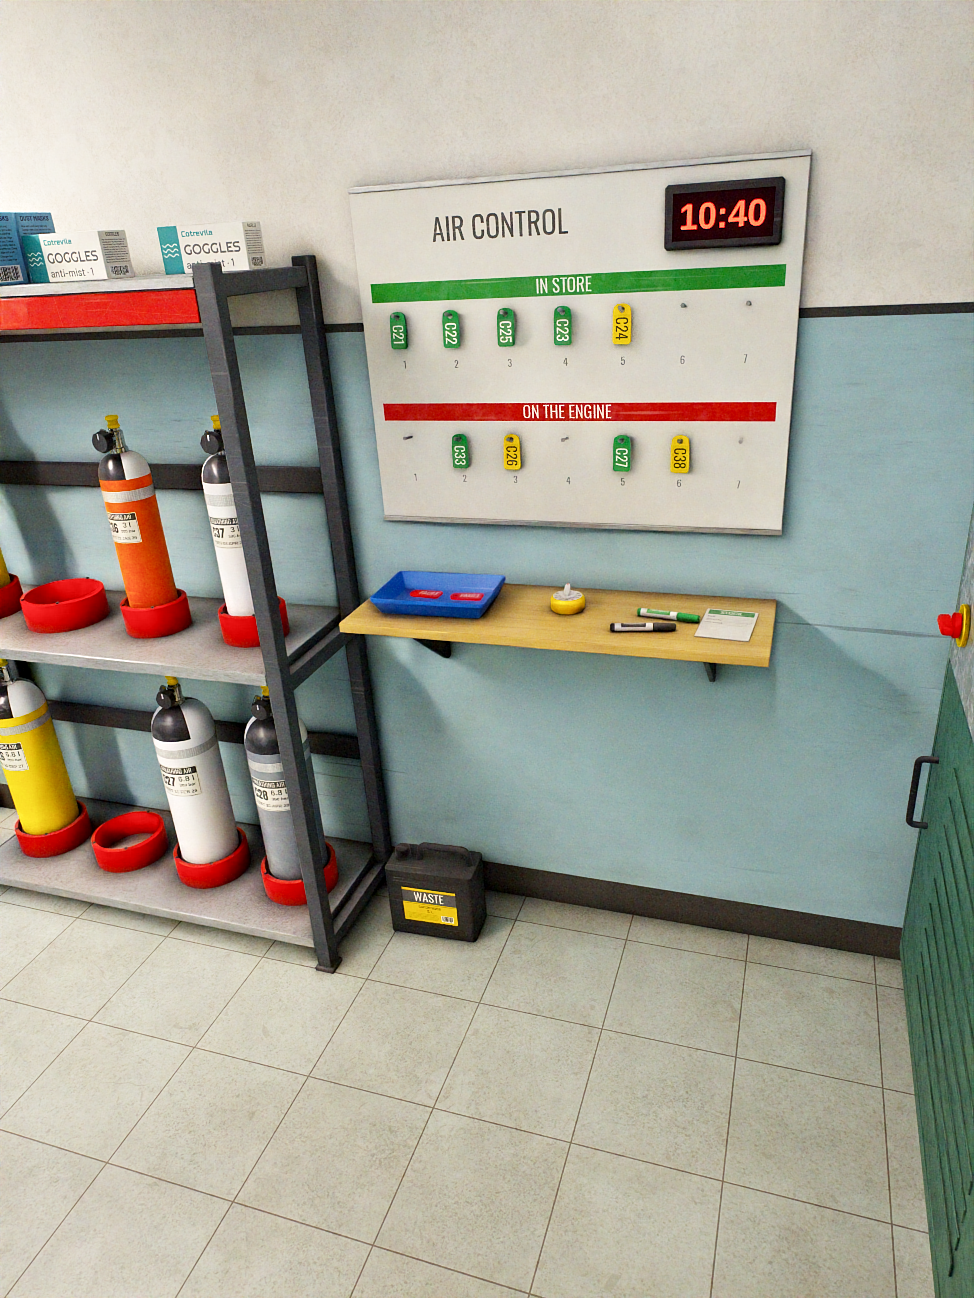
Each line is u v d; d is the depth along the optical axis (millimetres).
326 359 2025
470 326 1891
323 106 1822
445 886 2305
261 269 1833
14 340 2287
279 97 1842
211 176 1954
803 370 1746
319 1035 2119
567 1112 1896
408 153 1809
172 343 2151
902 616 1881
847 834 2130
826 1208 1681
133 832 2725
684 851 2294
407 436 2038
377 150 1825
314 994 2236
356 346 2010
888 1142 1793
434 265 1862
